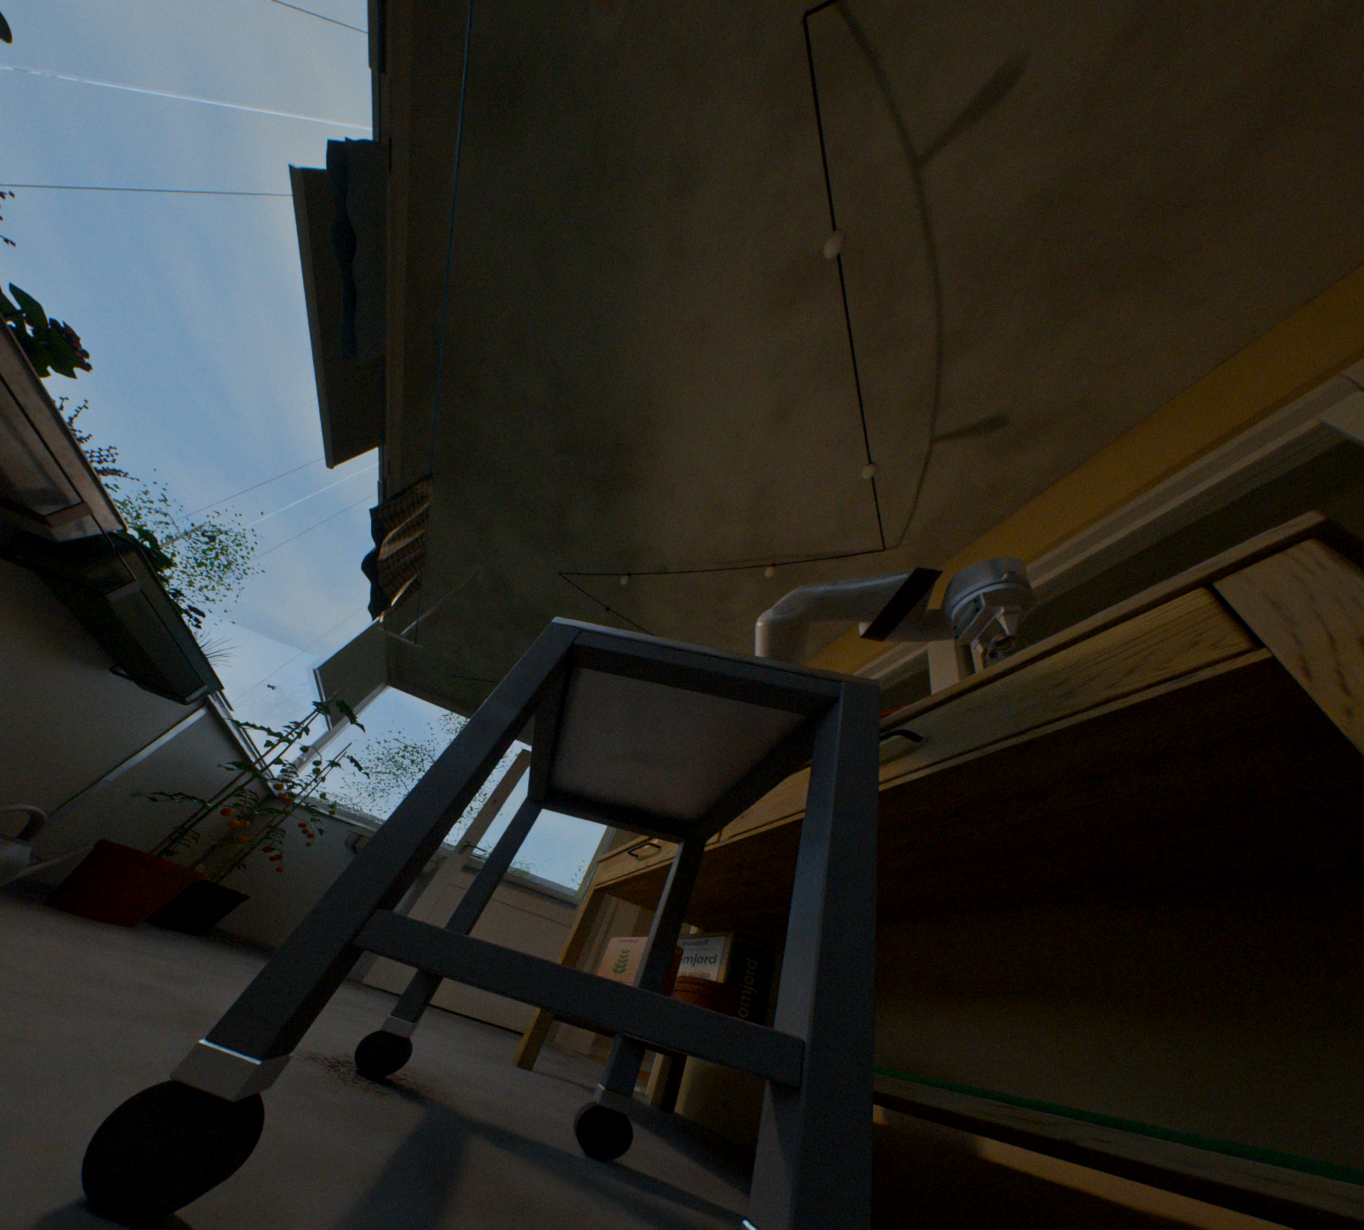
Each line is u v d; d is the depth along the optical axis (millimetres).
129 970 703
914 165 919
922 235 988
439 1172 336
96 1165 197
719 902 1066
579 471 1609
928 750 503
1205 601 349
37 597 949
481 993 2124
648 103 942
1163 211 887
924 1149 668
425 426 1624
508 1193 339
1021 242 961
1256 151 814
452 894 2297
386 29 903
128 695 1289
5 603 906
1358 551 317
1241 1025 494
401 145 1062
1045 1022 634
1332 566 297
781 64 867
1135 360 1054
